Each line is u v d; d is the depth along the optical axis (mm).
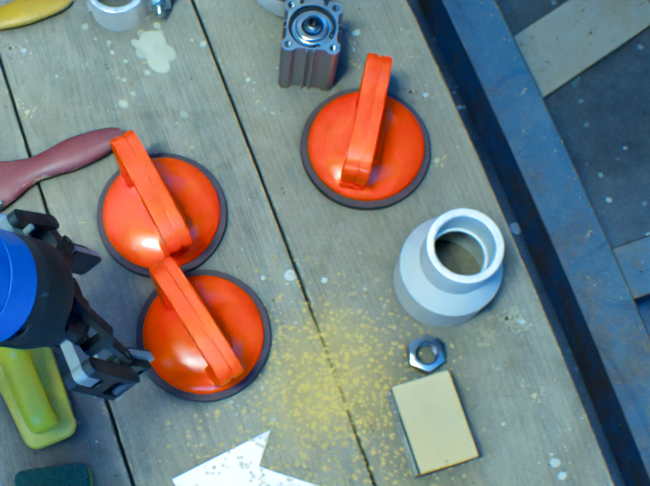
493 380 961
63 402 969
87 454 990
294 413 975
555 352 960
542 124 1582
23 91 1097
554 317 1767
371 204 1011
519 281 982
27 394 927
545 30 1882
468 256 994
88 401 1003
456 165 1019
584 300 1504
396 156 1003
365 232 1013
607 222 1797
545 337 965
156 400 996
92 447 991
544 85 1855
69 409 968
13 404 975
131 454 986
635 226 1789
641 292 1506
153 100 1076
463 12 1646
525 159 1571
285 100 1059
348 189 1008
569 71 1856
